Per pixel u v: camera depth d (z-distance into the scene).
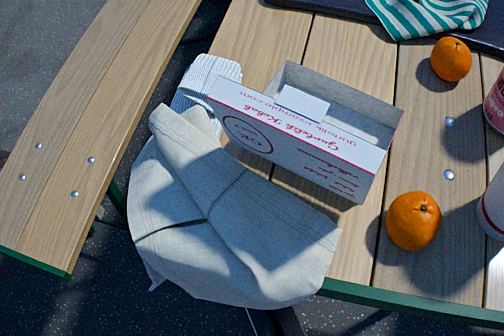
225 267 0.425
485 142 0.497
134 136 1.439
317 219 0.439
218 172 0.459
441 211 0.449
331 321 1.131
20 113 1.508
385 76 0.543
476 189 0.460
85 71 0.963
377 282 0.414
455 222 0.442
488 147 0.488
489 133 0.498
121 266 1.219
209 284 0.458
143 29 1.025
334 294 0.420
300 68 0.507
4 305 1.154
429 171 0.473
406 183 0.467
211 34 1.652
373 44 0.572
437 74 0.532
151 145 0.505
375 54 0.562
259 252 0.418
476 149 0.486
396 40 0.569
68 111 0.907
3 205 0.797
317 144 0.333
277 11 0.606
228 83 0.359
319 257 0.420
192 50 1.627
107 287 1.188
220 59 0.530
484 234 0.433
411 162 0.480
